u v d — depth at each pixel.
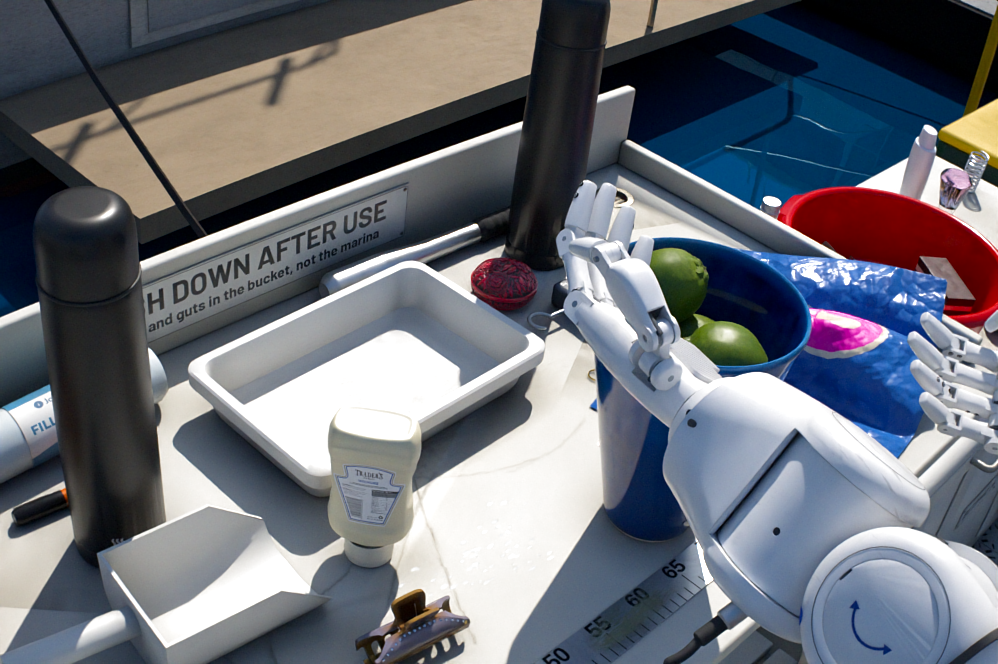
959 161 2.455
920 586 0.484
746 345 0.897
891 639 0.486
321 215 1.249
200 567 0.949
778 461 0.568
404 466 0.915
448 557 1.009
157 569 0.925
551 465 1.117
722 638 0.968
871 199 1.958
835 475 0.534
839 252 2.000
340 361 1.200
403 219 1.346
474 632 0.947
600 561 1.025
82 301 0.780
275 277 1.242
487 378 1.121
